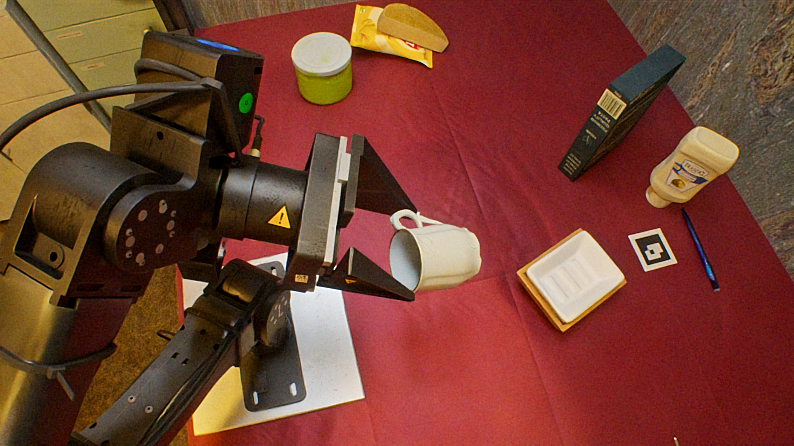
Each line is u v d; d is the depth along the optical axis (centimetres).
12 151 116.0
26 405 18.8
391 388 53.4
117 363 128.4
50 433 20.4
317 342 54.4
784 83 55.4
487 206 64.4
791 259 59.8
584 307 53.0
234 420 50.1
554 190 65.9
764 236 63.3
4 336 18.8
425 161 67.6
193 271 34.7
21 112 105.4
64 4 85.7
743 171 65.0
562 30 81.8
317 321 55.5
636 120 63.3
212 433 50.5
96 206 18.4
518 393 53.3
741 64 61.1
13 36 87.2
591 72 77.0
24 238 19.2
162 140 22.8
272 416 50.5
